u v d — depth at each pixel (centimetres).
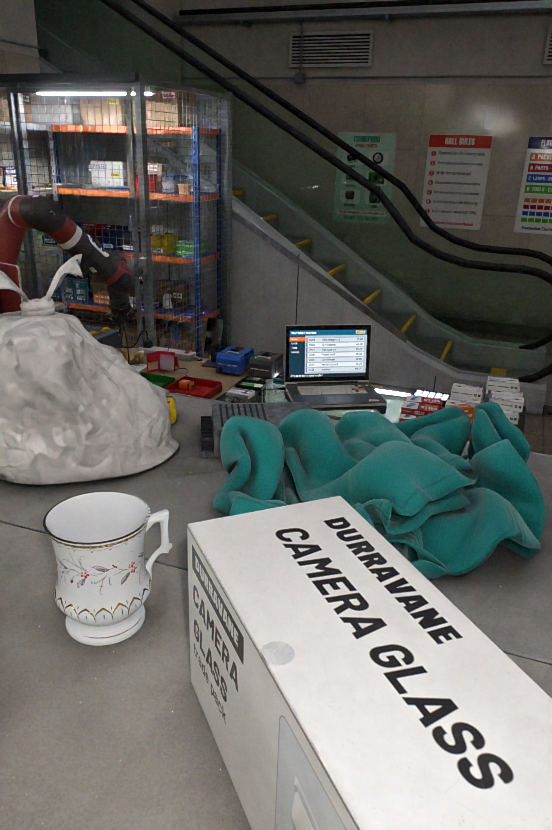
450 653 34.7
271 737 34.4
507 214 673.3
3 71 502.6
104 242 525.9
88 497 57.0
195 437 94.1
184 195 450.2
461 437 82.3
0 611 58.3
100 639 54.4
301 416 77.3
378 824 25.8
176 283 535.6
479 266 486.4
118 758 44.7
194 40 599.0
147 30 513.5
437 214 696.6
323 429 75.2
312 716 30.6
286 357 251.4
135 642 55.1
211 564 41.5
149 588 56.0
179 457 88.0
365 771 28.0
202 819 40.8
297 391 247.1
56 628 56.5
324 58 682.1
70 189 514.8
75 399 75.7
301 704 31.2
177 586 62.3
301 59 688.3
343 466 73.0
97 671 52.0
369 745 29.2
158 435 84.9
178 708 48.8
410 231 496.0
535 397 491.8
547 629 58.0
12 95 406.8
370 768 28.1
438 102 660.6
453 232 697.7
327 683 32.5
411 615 37.5
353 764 28.3
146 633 56.2
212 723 46.2
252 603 38.1
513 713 31.1
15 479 78.3
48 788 42.5
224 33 710.9
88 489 79.2
